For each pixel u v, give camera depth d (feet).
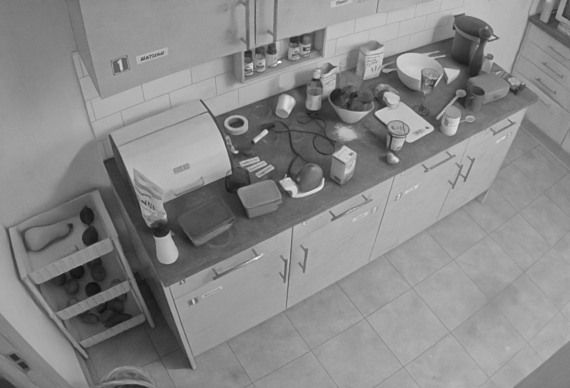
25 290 5.421
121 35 3.842
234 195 5.665
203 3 4.084
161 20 3.968
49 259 5.686
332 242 6.708
